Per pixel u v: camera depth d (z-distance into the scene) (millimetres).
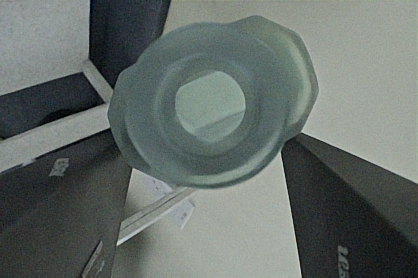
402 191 60
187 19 340
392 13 201
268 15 269
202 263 479
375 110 231
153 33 362
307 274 88
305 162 93
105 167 88
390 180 66
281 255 351
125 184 110
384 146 234
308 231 89
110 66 455
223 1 298
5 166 301
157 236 561
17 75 359
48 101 443
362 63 227
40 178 64
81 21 365
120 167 103
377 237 51
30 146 307
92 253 78
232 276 433
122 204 106
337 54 238
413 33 196
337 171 72
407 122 216
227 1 295
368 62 223
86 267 73
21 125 436
